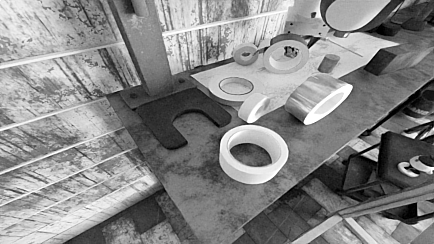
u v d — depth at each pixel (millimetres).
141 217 990
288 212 1026
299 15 431
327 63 502
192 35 479
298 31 474
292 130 367
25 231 673
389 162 813
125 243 905
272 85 477
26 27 300
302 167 308
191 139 345
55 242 853
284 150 277
